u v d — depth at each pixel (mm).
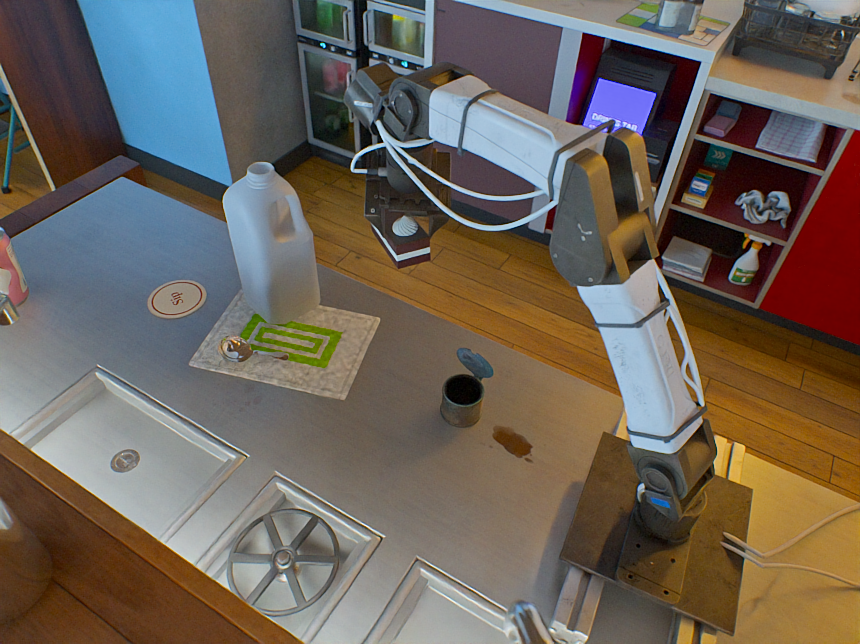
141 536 582
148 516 818
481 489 838
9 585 503
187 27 2273
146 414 930
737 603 698
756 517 824
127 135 2893
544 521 809
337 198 2859
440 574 755
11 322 634
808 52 1932
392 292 2431
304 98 2837
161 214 1236
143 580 553
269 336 1012
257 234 889
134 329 1017
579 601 706
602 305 622
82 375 946
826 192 1936
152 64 2498
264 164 897
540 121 600
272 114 2750
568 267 607
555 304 2419
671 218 2495
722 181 2342
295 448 871
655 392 635
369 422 907
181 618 532
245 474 840
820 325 2208
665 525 715
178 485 851
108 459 875
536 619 413
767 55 2019
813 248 2060
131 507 826
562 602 697
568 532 750
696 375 657
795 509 834
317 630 706
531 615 415
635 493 790
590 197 547
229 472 841
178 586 551
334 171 3016
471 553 775
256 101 2636
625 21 1976
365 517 803
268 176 877
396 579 749
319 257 2561
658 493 674
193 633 524
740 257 2477
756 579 765
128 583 551
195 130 2610
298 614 739
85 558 565
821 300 2152
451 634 730
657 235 2327
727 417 2068
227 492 820
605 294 606
